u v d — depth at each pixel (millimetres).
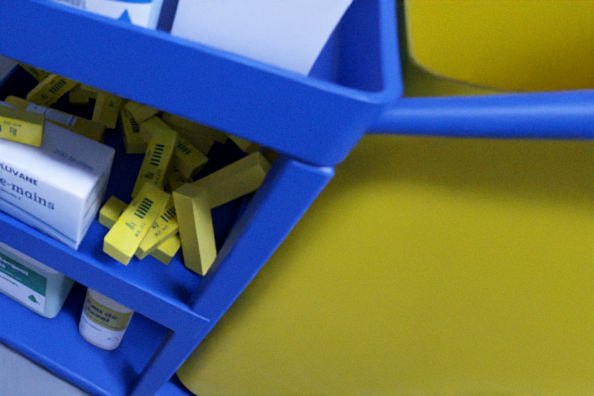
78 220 564
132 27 312
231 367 624
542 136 253
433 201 327
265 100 294
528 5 503
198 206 545
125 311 729
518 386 411
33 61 378
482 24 517
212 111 320
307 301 457
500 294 358
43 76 806
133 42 317
